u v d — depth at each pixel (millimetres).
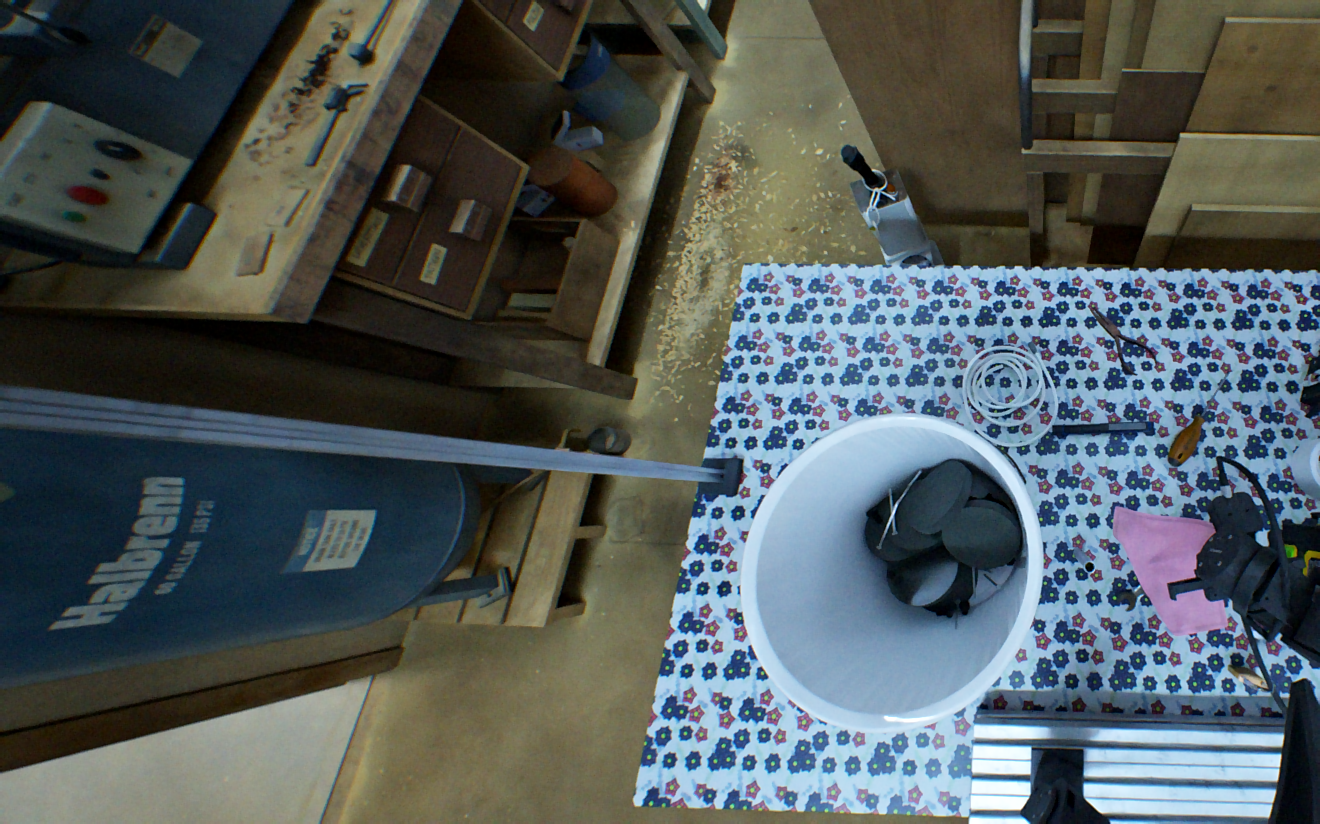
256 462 817
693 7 1689
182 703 971
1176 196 906
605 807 1207
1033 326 683
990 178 1400
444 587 1121
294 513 833
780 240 1638
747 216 1668
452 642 1314
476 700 1275
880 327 686
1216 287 696
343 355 1158
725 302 1580
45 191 672
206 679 1004
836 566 470
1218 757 505
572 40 1254
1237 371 662
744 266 715
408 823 1202
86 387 868
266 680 1077
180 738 1259
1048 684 561
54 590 632
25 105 672
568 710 1266
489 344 1102
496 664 1298
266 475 818
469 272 1044
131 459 702
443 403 1387
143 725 929
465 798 1216
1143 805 495
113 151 711
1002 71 1054
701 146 1751
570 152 1397
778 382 665
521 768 1232
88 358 869
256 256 786
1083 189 1295
